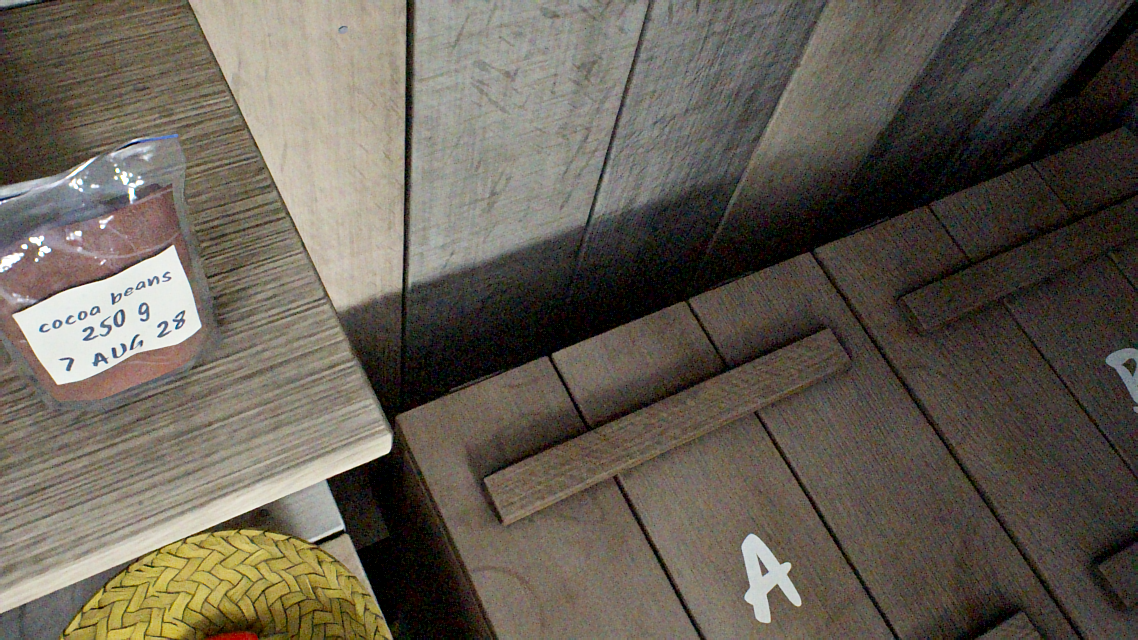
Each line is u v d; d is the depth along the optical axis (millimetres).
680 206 1144
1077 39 1228
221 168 522
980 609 872
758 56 957
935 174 1465
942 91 1232
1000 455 948
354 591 745
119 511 433
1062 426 975
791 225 1359
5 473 433
